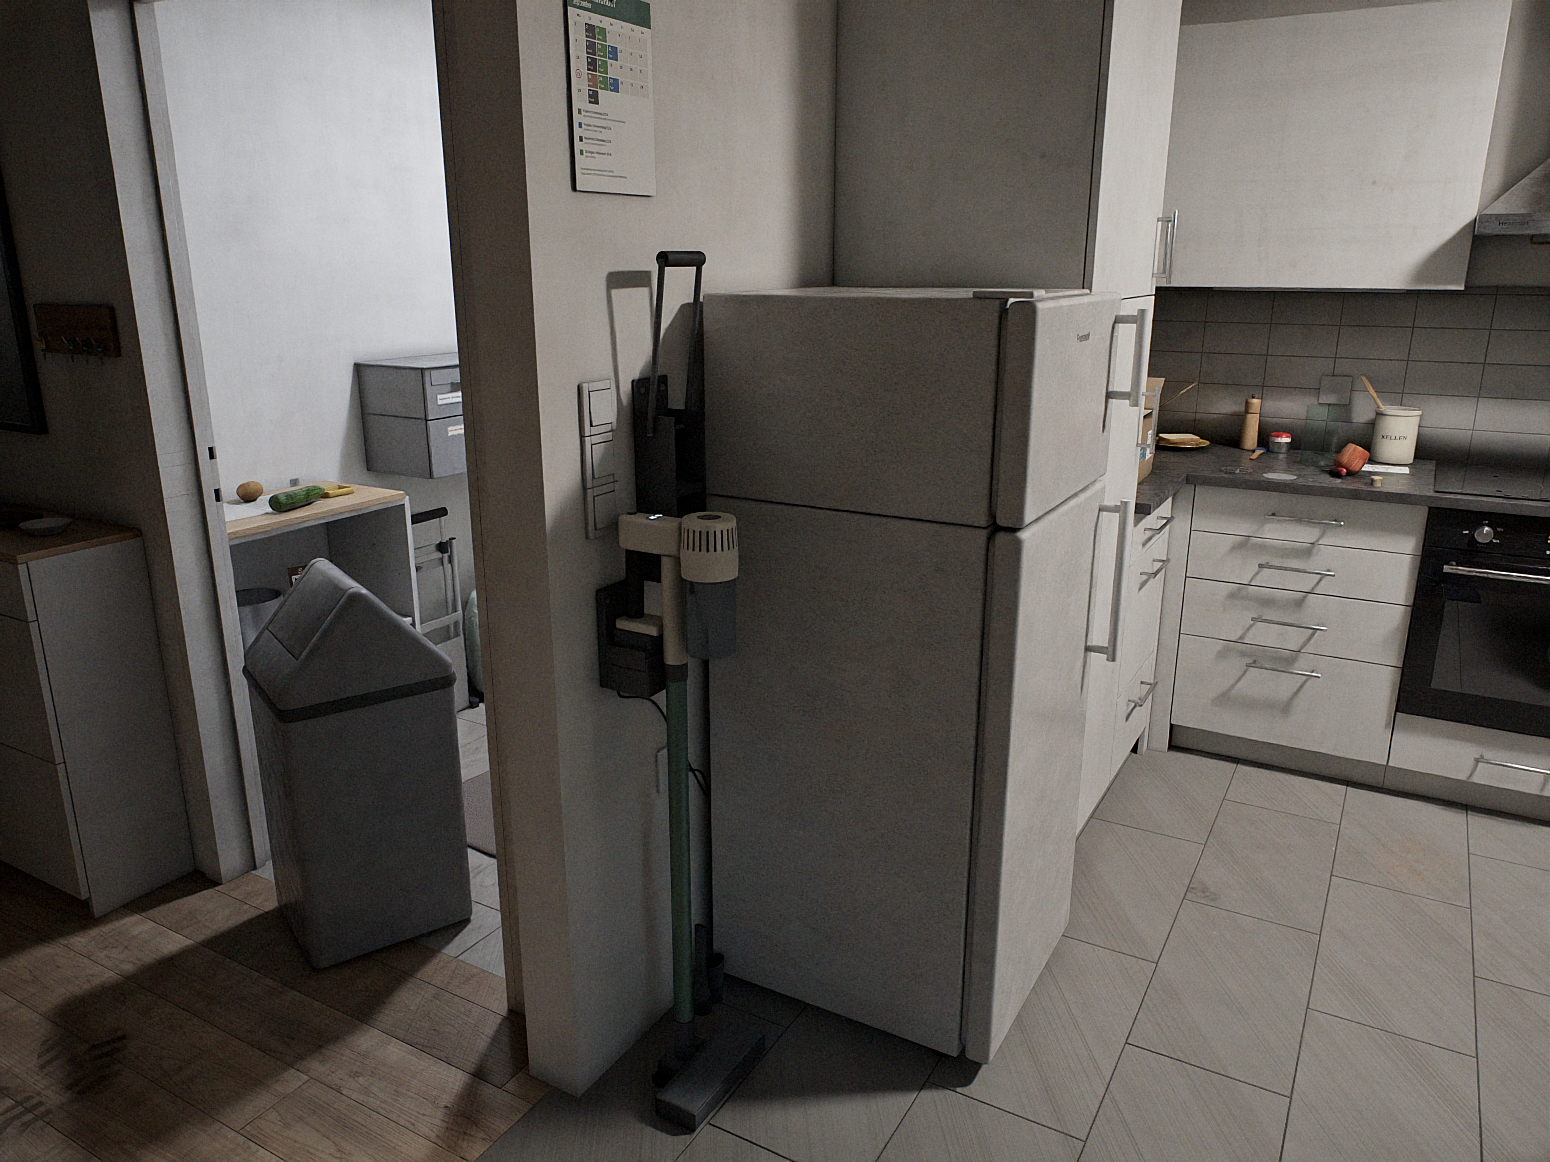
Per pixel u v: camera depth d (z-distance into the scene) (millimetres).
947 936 2085
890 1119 2040
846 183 2446
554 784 1923
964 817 2005
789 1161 1946
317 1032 2272
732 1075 2100
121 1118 2046
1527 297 3250
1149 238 2609
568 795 1938
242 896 2755
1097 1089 2112
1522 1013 2321
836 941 2222
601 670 1960
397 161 3542
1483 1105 2070
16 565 2406
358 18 3347
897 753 2044
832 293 1991
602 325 1841
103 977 2447
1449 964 2481
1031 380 1757
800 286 2395
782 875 2251
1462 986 2406
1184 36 3233
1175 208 3355
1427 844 2986
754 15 2100
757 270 2235
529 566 1829
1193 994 2382
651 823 2181
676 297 2010
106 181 2359
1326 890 2770
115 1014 2327
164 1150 1973
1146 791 3283
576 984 2038
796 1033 2266
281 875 2584
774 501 2050
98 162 2357
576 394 1809
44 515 2770
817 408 1957
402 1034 2265
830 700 2091
